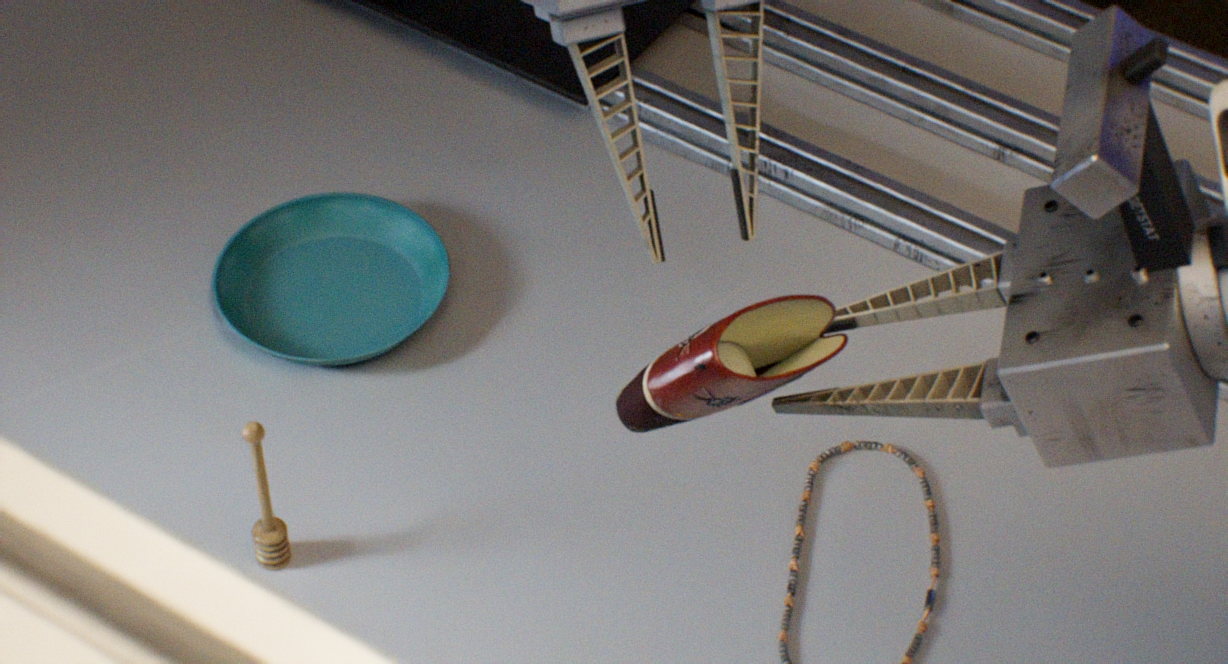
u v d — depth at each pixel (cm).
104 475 173.6
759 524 169.8
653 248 128.0
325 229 186.8
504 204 189.2
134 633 36.9
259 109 196.2
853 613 165.1
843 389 128.9
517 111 195.5
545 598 166.3
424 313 181.0
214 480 173.2
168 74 198.9
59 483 37.8
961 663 162.5
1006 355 121.8
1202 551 167.7
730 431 174.9
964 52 198.6
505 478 172.7
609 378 178.2
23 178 191.9
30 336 181.8
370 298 182.8
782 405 130.0
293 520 170.8
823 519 170.0
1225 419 174.7
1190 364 120.7
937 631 164.1
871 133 193.1
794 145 187.9
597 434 175.0
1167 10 331.4
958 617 164.7
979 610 165.0
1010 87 196.0
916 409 126.5
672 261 185.2
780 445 174.1
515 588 166.9
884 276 183.8
